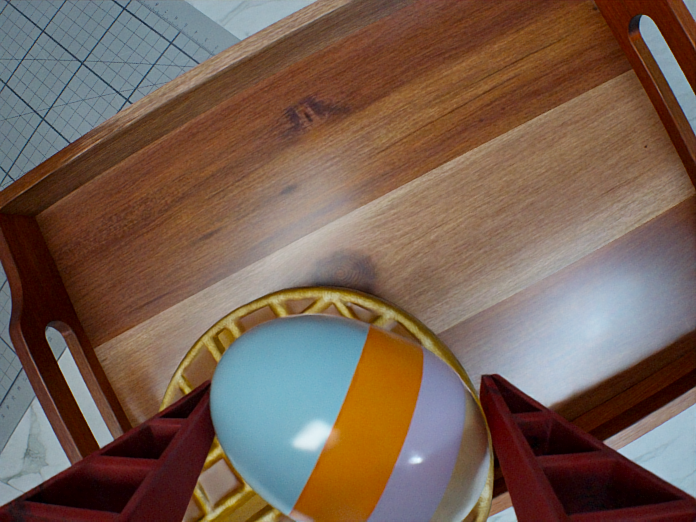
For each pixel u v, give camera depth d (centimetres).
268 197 23.6
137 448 7.3
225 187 23.7
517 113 22.9
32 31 25.7
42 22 25.6
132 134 21.9
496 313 22.9
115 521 5.2
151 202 24.0
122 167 24.1
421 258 23.2
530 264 22.9
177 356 23.9
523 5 22.9
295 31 20.5
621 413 20.8
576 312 22.7
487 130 23.0
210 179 23.8
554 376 22.8
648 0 19.0
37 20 25.6
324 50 23.5
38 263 23.0
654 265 22.5
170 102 21.0
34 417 25.7
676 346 22.4
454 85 23.1
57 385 20.2
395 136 23.2
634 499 5.7
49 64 25.5
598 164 22.7
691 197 22.4
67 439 19.4
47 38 25.6
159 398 23.9
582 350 22.7
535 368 22.8
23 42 25.7
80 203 24.2
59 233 24.3
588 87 22.7
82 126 25.3
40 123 25.5
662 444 23.4
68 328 23.2
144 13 25.2
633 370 22.5
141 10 25.2
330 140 23.4
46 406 19.4
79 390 25.5
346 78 23.4
